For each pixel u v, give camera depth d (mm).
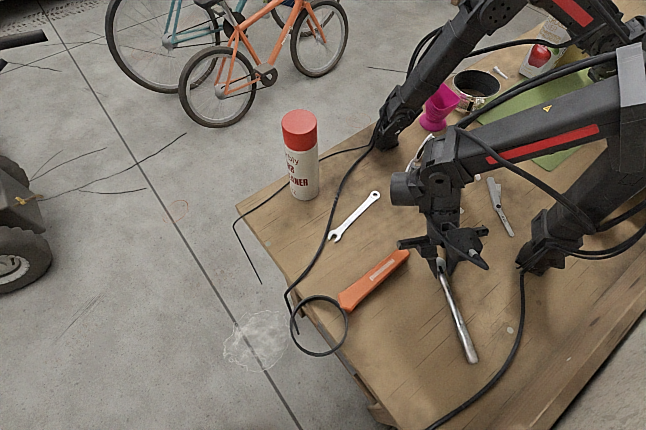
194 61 1741
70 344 1460
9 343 1463
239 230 1744
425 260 692
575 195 499
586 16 574
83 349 1449
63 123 2146
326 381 1382
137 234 1734
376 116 2167
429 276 674
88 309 1537
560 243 564
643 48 620
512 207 757
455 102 834
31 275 1550
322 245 703
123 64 1961
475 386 573
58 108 2216
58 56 2502
